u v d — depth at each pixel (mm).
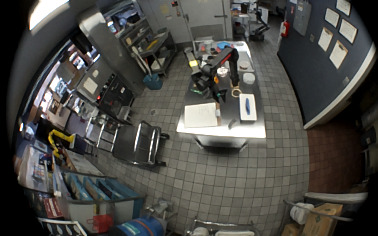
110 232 393
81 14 560
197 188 1381
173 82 2523
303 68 1270
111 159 1900
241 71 1088
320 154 1003
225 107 933
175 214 1158
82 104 2180
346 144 702
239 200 1159
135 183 1564
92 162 1967
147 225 711
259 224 855
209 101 997
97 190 828
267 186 1144
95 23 926
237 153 1507
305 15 632
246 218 977
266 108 1720
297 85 1561
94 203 524
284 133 1433
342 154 695
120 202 878
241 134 793
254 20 3491
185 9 1913
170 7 1893
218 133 840
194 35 2602
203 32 2478
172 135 1884
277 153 1330
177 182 1478
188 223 1104
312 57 941
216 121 885
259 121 803
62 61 1166
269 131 1527
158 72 2521
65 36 708
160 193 1423
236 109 900
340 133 901
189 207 1247
